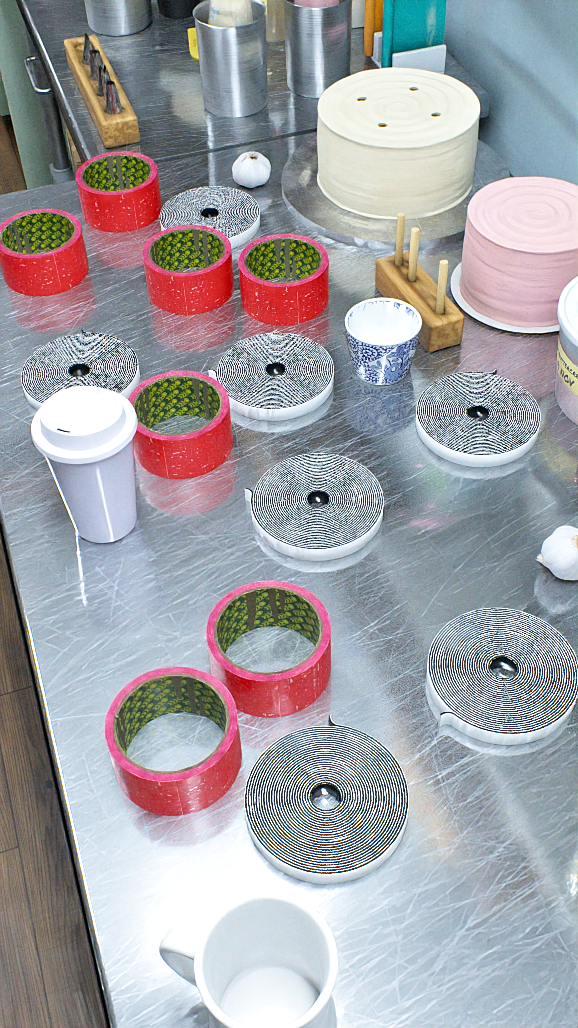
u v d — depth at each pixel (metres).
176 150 1.568
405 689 0.951
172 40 1.802
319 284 1.274
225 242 1.315
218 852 0.856
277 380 1.202
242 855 0.854
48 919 1.771
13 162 3.350
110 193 1.395
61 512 1.103
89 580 1.043
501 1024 0.765
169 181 1.513
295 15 1.576
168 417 1.190
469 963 0.793
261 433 1.171
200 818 0.875
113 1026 0.772
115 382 1.208
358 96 1.428
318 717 0.934
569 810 0.871
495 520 1.078
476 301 1.288
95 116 1.586
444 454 1.133
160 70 1.733
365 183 1.384
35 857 1.843
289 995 0.775
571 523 1.073
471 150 1.397
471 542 1.060
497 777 0.892
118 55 1.772
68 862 1.835
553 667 0.941
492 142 1.738
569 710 0.917
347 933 0.810
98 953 0.806
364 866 0.828
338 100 1.423
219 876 0.843
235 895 0.832
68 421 0.976
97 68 1.580
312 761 0.888
